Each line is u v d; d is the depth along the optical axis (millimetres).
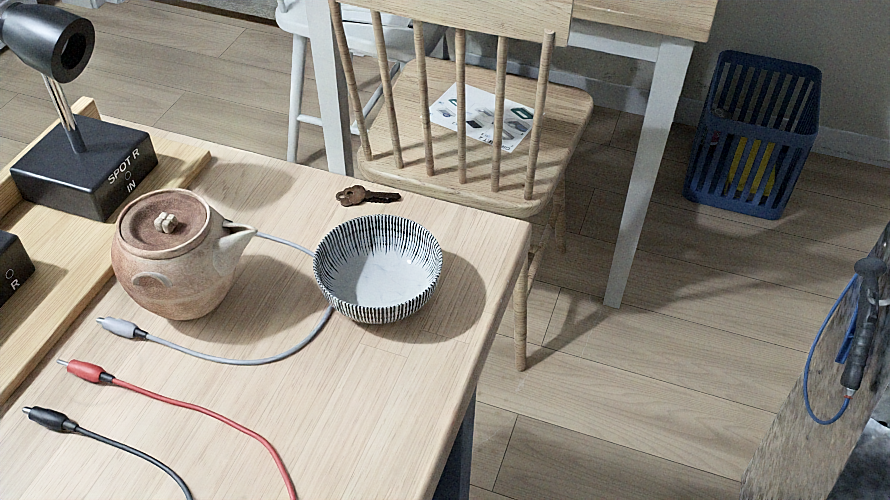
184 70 2462
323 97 1694
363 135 1429
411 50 1734
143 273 598
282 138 2245
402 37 1765
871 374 972
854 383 964
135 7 2707
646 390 1692
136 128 845
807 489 1111
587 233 2003
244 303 686
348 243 703
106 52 2525
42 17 629
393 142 1416
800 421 1235
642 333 1793
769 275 1913
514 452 1592
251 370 640
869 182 2138
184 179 775
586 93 1631
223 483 574
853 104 2094
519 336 1657
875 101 2068
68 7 2704
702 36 1291
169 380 633
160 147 806
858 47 1988
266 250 728
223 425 606
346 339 661
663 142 1482
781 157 2197
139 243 607
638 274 1912
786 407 1344
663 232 2007
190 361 645
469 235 742
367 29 1786
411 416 612
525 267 1550
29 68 2464
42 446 593
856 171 2168
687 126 2294
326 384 631
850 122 2131
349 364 644
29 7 636
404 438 600
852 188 2122
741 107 2209
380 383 632
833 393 1104
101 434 600
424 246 695
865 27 1949
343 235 695
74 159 732
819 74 2012
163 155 797
